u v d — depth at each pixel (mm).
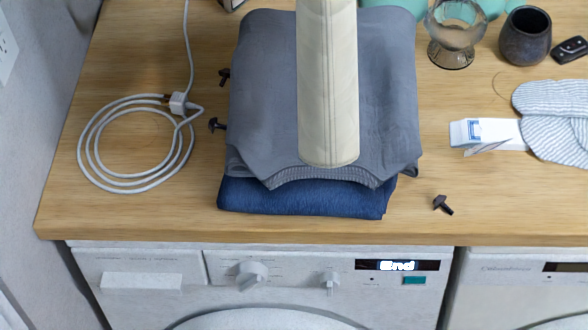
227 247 1036
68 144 1093
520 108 1067
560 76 1121
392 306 1153
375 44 1061
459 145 1040
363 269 1057
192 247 1041
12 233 947
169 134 1094
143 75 1176
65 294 1134
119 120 1118
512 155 1031
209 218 994
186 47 1211
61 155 1081
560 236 951
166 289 1084
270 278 1093
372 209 955
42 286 1045
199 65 1182
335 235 977
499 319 1169
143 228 992
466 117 1080
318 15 575
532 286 1083
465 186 1002
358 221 977
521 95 1090
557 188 991
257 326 1151
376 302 1145
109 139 1095
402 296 1126
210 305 1184
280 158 985
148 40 1228
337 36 591
